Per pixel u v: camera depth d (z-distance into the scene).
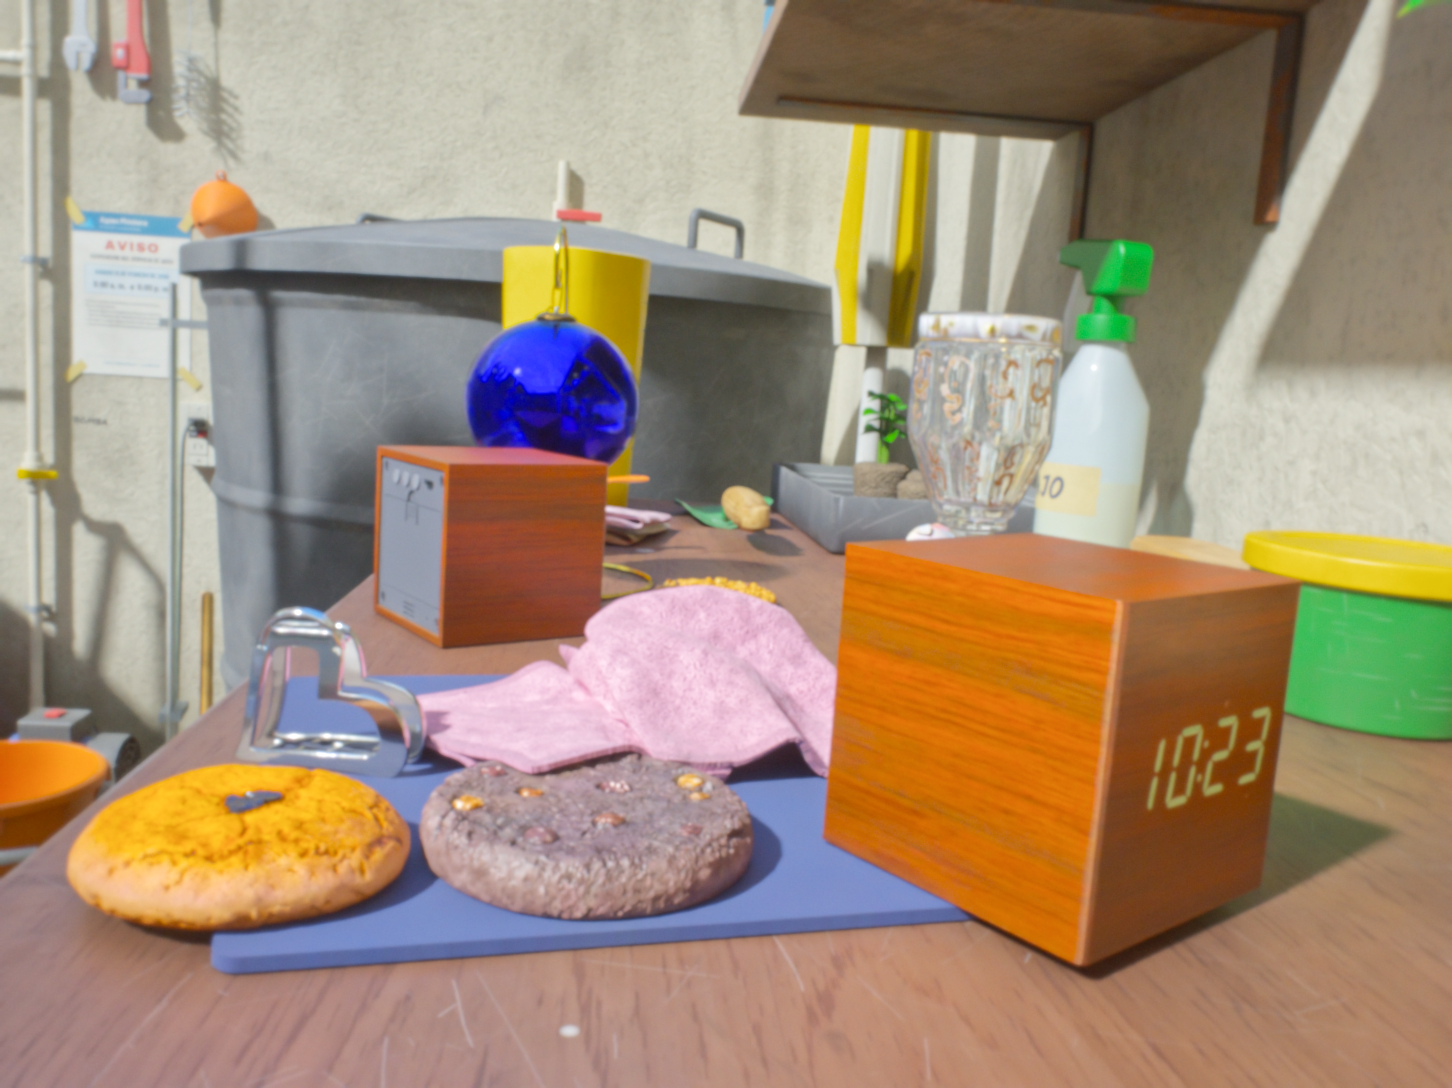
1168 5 0.737
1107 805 0.257
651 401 1.355
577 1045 0.227
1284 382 0.746
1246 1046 0.243
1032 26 0.808
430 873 0.288
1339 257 0.696
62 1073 0.208
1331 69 0.714
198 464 2.216
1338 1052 0.243
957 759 0.286
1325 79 0.720
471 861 0.274
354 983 0.244
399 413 1.321
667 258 1.335
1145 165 0.969
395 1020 0.232
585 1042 0.228
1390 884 0.332
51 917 0.263
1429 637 0.468
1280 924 0.301
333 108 2.183
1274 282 0.764
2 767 1.851
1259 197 0.777
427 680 0.458
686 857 0.277
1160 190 0.939
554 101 2.209
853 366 2.174
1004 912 0.276
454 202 2.222
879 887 0.297
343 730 0.391
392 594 0.571
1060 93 0.983
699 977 0.256
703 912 0.277
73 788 1.687
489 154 2.214
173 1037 0.221
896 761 0.301
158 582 2.282
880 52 0.897
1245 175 0.809
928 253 1.298
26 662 2.285
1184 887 0.285
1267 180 0.769
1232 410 0.808
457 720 0.377
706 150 2.241
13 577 2.261
